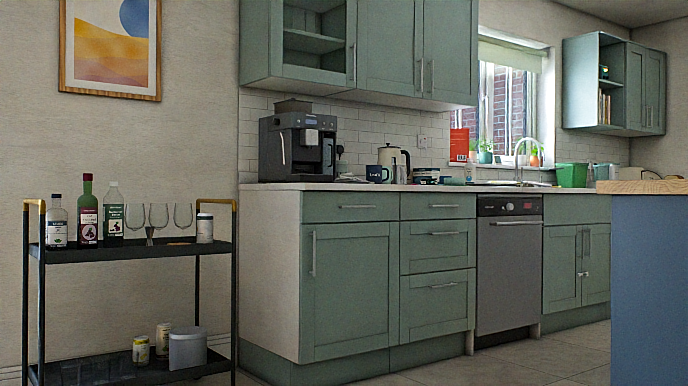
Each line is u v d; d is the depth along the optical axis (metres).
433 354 2.889
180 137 2.632
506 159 4.370
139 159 2.520
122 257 2.024
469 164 3.577
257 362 2.632
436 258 2.807
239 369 2.749
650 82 4.746
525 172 4.217
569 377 2.664
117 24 2.446
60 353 2.331
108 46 2.424
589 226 3.655
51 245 2.115
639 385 1.594
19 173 2.239
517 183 3.667
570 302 3.527
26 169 2.253
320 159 2.661
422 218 2.746
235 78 2.799
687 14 4.736
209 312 2.723
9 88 2.217
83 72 2.365
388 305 2.619
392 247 2.629
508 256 3.148
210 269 2.725
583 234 3.547
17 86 2.233
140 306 2.525
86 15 2.371
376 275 2.579
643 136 5.049
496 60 4.167
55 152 2.316
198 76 2.684
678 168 4.830
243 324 2.748
